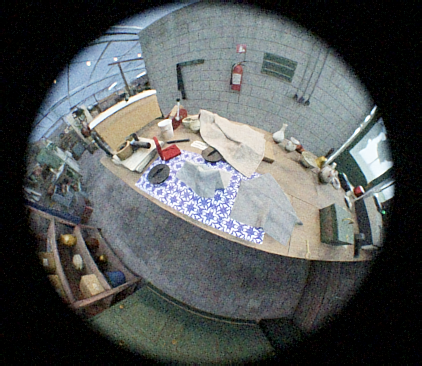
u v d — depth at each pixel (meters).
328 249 0.147
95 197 1.221
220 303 0.565
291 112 0.984
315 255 0.155
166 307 0.406
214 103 1.489
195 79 1.135
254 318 0.378
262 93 0.990
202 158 0.374
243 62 0.663
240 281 0.709
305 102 0.699
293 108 0.910
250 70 0.742
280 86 0.746
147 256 0.841
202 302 0.576
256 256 0.851
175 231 1.028
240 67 0.705
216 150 0.368
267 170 0.344
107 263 0.598
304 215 0.239
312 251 0.166
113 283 0.369
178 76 1.074
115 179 1.452
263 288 0.617
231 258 0.863
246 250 0.900
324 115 0.621
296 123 1.075
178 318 0.319
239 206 0.268
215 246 0.943
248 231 0.231
